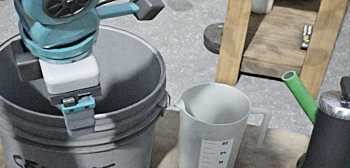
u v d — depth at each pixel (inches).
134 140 33.40
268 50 98.89
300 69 96.50
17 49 22.23
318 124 29.47
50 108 40.74
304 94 33.14
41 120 30.43
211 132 35.81
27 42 20.74
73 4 18.37
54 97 22.29
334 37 89.77
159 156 40.94
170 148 41.68
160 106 34.12
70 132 25.25
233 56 95.75
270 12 109.42
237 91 38.28
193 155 37.73
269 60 96.66
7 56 35.49
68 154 31.99
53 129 30.44
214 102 39.57
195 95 38.81
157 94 33.38
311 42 91.13
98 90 22.78
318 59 92.83
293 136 43.72
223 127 35.52
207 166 38.00
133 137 32.71
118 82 39.63
